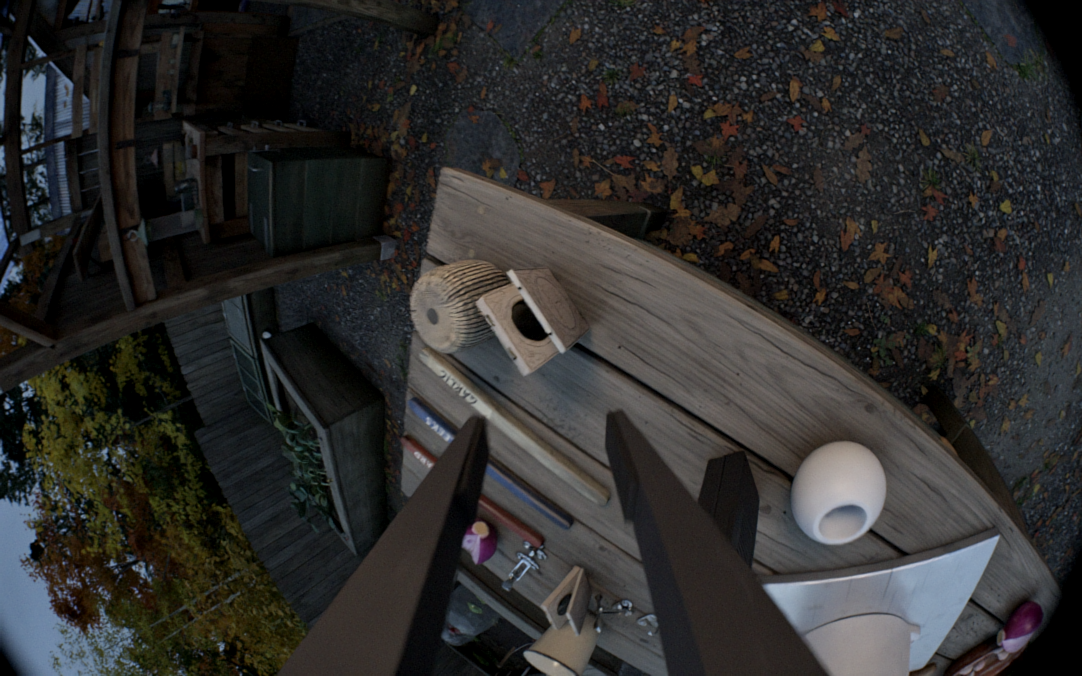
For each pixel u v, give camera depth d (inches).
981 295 15.11
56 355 18.42
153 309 31.34
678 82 30.32
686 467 10.30
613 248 9.61
